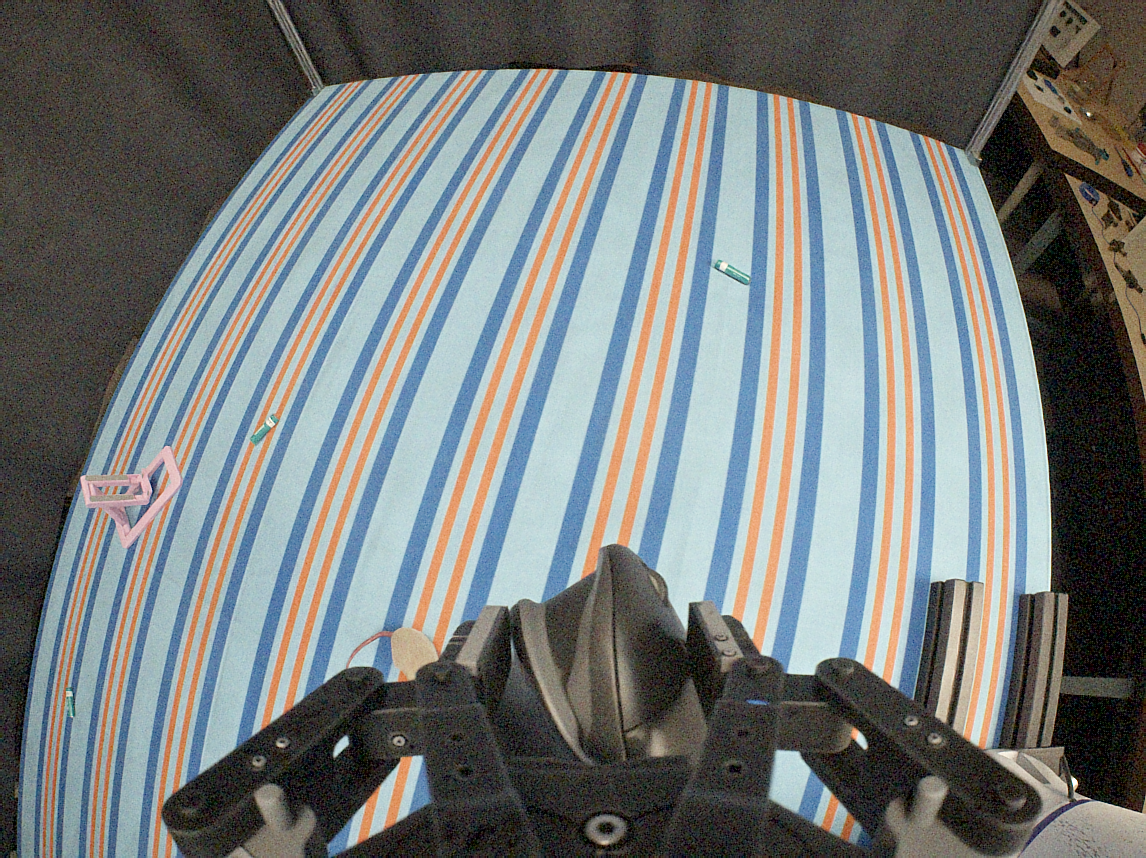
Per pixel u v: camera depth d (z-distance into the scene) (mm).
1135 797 298
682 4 573
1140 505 787
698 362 485
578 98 677
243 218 671
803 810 317
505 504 452
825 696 83
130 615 439
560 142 635
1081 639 949
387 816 348
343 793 73
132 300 587
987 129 518
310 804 64
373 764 87
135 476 484
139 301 600
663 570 415
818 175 573
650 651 121
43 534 469
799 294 503
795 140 604
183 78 533
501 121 671
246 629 426
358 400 510
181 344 584
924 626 362
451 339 524
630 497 442
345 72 796
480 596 422
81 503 508
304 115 779
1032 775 221
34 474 454
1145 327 565
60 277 447
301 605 432
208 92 599
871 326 481
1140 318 574
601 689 114
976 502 396
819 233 534
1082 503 1033
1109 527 903
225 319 587
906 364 460
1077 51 853
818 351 476
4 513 403
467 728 72
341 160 688
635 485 446
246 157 727
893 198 550
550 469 460
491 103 696
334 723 76
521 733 150
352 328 547
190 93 555
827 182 567
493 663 116
